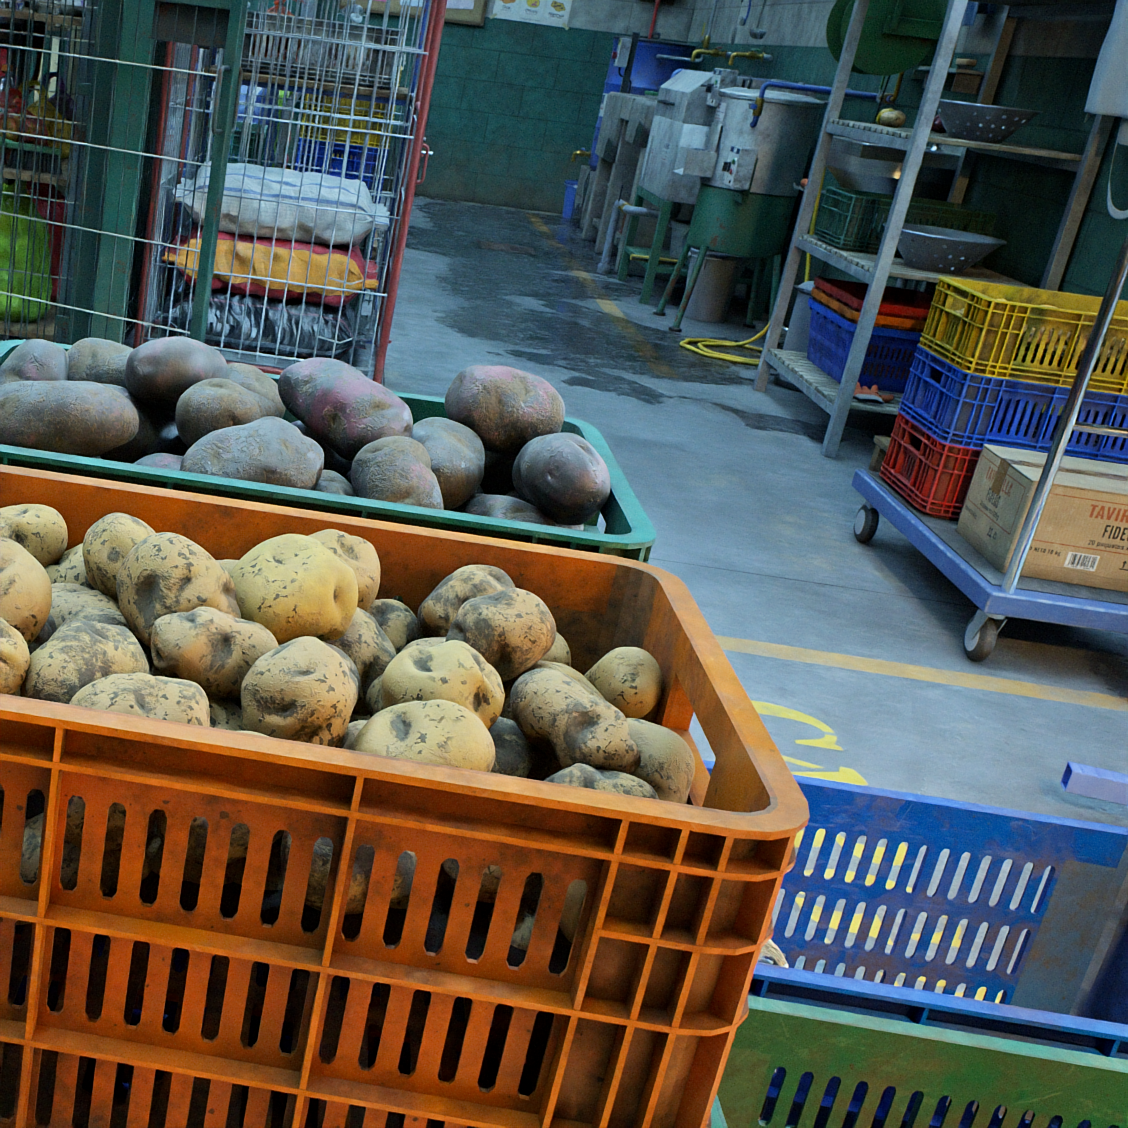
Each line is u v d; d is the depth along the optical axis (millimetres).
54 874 707
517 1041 707
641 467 4309
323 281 4155
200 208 4135
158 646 776
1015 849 1403
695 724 2665
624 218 8534
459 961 696
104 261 4007
